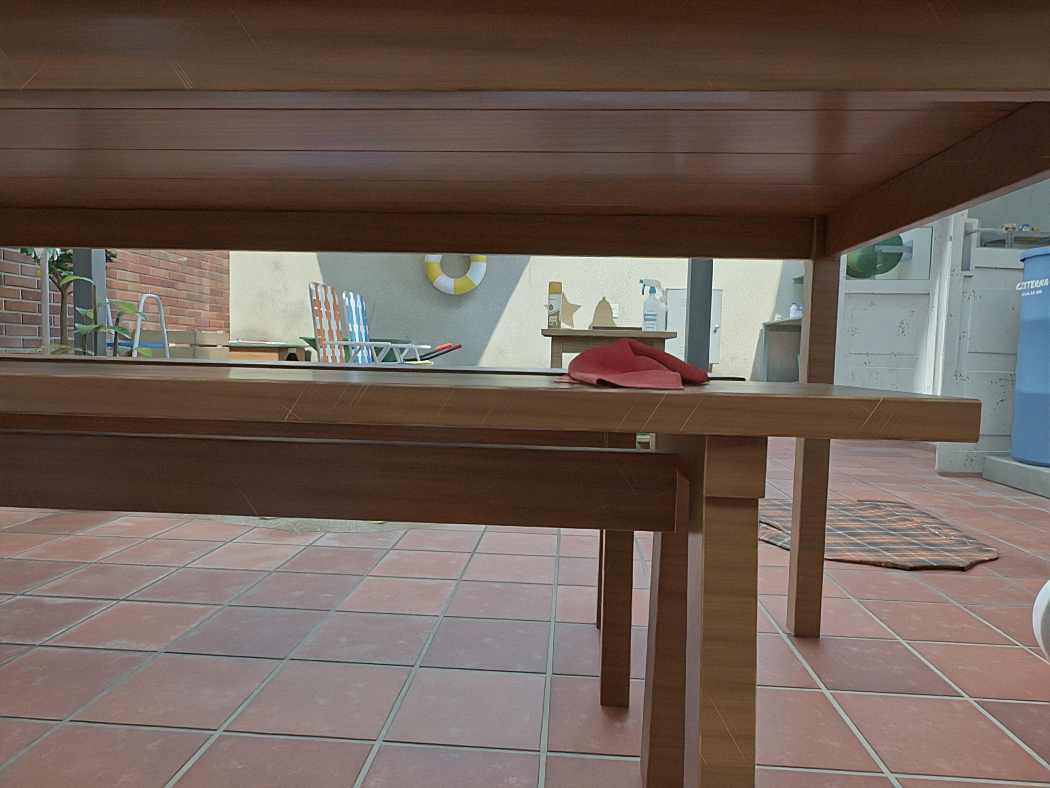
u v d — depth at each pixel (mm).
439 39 450
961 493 2545
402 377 588
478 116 702
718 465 482
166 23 462
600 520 601
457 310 6403
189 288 5846
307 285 6484
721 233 1158
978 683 1022
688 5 439
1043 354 2564
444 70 451
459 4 448
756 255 1157
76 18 466
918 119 679
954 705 954
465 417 479
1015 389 2705
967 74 430
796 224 1149
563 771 779
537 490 602
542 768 786
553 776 770
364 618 1210
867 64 434
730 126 713
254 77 460
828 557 1637
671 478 595
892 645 1152
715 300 5975
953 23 429
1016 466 2663
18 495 626
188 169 942
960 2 427
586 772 779
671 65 442
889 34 431
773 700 955
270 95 469
